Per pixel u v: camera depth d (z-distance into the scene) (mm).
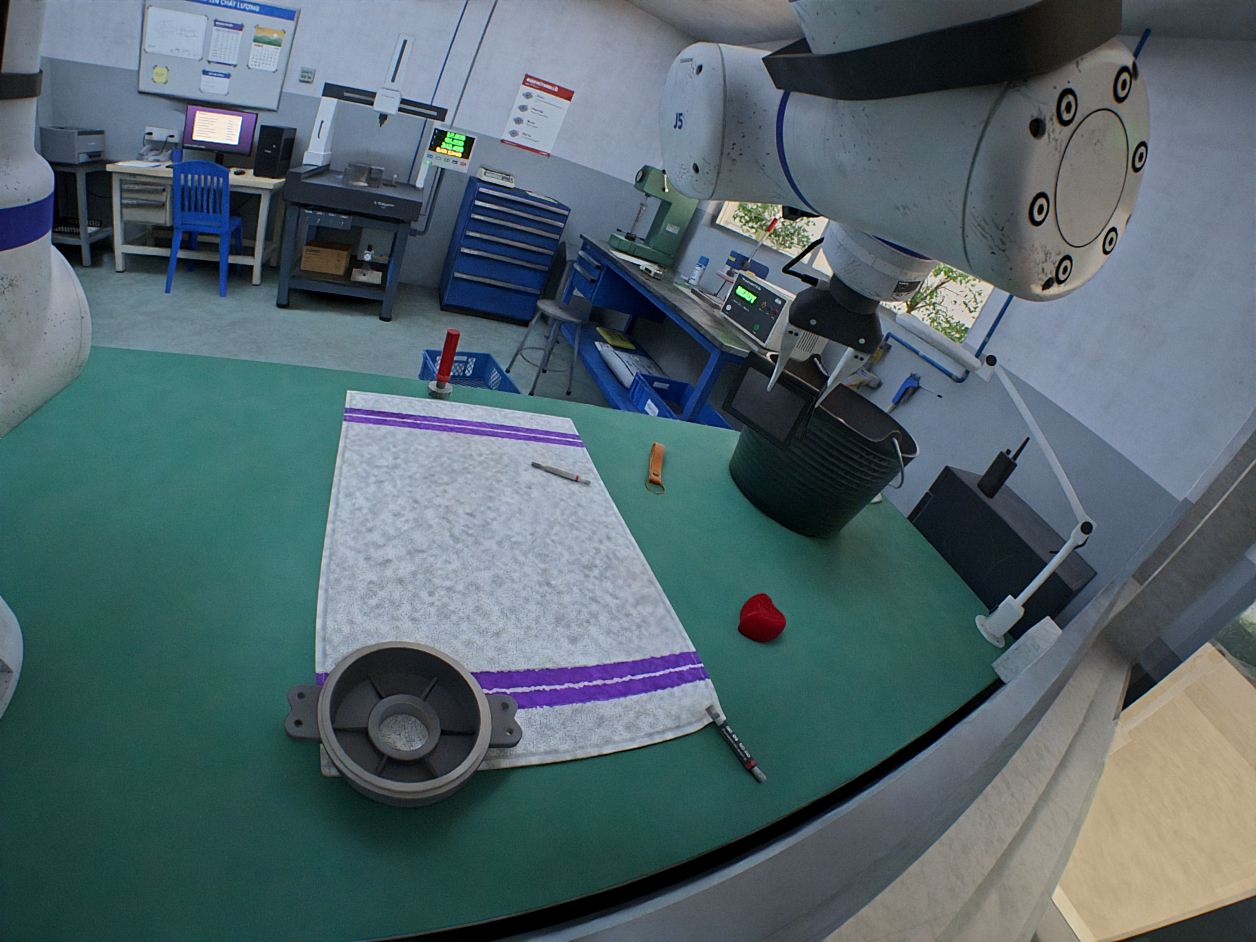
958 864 127
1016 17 70
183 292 2257
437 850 266
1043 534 1015
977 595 954
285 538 422
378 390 700
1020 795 164
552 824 314
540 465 684
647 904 222
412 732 329
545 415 822
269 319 2388
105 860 156
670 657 497
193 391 518
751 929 134
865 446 688
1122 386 1066
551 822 315
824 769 436
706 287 3122
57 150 1574
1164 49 767
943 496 1065
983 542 958
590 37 2822
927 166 123
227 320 2204
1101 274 1099
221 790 227
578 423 852
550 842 301
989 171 102
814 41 122
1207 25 626
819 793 409
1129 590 679
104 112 1812
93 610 262
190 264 2473
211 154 2357
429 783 263
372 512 498
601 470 755
